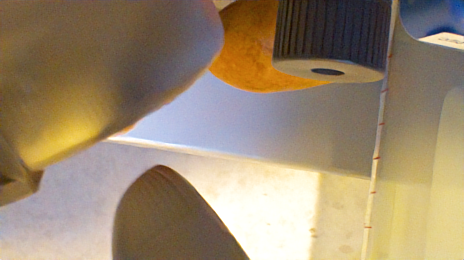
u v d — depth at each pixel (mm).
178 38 140
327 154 732
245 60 603
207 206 132
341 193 765
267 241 746
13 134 141
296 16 285
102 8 137
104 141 707
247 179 746
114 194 719
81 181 713
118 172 721
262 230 745
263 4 607
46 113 140
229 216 740
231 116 715
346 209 765
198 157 737
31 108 139
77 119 141
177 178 143
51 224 705
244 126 717
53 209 706
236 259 118
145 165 726
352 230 764
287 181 754
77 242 709
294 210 753
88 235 711
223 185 741
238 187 743
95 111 141
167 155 731
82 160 715
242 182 745
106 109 141
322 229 758
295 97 729
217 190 739
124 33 138
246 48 600
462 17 366
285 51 286
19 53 137
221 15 621
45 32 137
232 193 742
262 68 603
